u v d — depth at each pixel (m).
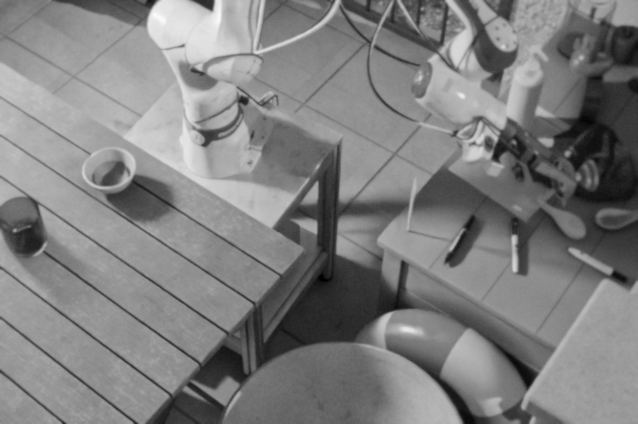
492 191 2.068
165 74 3.084
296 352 1.718
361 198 2.750
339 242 2.665
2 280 1.749
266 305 2.381
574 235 1.977
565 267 1.944
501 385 1.919
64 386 1.616
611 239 1.978
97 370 1.631
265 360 2.462
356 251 2.645
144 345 1.655
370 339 2.077
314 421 1.704
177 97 2.257
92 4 3.307
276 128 2.184
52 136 1.949
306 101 2.986
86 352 1.652
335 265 2.569
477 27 1.705
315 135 2.166
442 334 1.960
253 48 1.799
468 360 1.930
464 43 1.742
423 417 1.669
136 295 1.715
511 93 2.084
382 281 2.127
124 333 1.671
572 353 1.302
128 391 1.605
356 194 2.759
